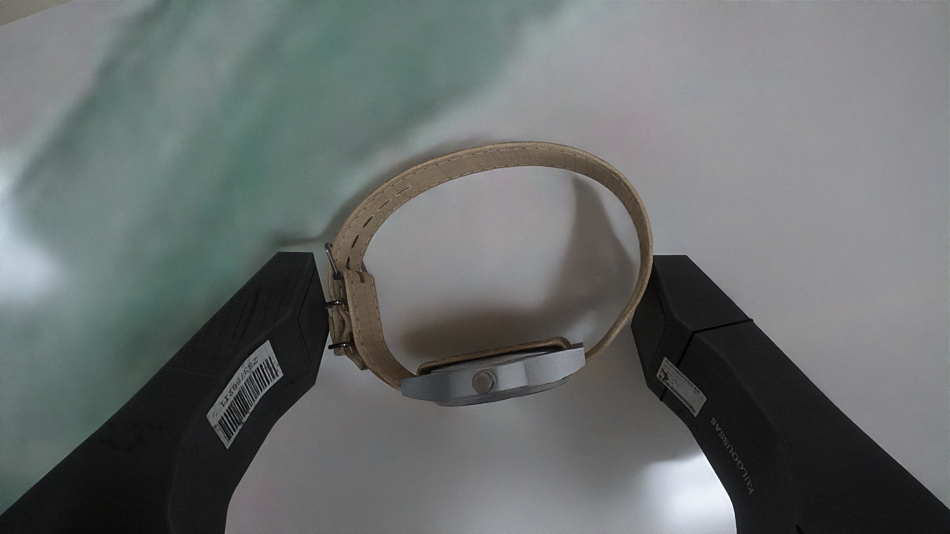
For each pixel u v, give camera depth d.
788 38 0.149
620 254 0.147
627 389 0.145
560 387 0.146
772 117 0.148
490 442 0.146
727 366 0.100
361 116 0.153
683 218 0.147
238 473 0.106
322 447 0.148
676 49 0.150
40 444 0.152
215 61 0.156
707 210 0.147
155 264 0.153
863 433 0.087
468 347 0.148
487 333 0.148
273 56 0.155
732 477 0.103
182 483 0.084
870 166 0.145
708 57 0.149
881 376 0.142
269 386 0.111
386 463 0.147
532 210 0.149
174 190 0.154
